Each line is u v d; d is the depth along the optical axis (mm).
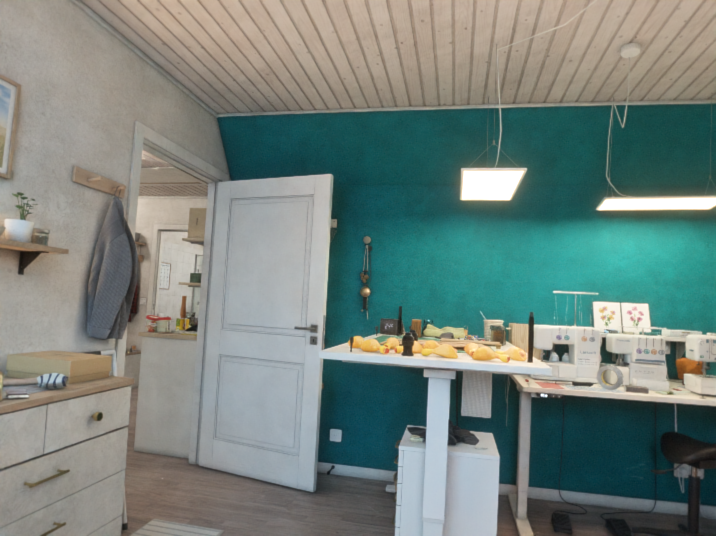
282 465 3079
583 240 3141
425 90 2856
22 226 1774
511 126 3058
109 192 2360
